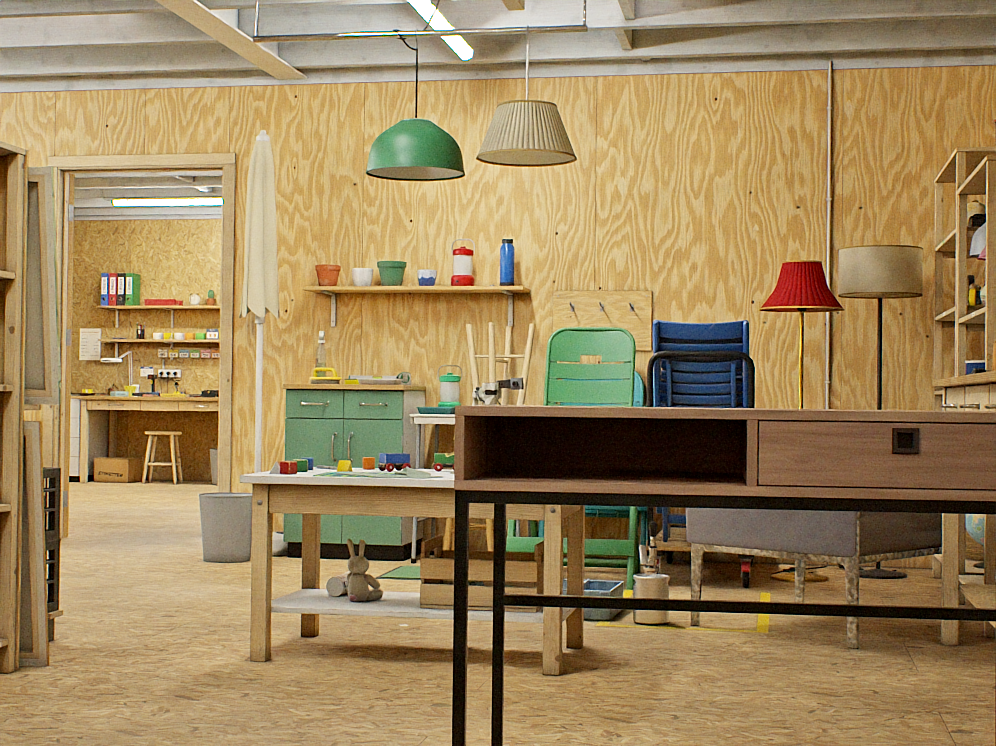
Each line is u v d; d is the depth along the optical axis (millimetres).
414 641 4962
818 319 7462
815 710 3927
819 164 7477
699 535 5350
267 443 7977
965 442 2233
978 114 7341
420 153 4438
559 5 6873
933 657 4773
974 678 4415
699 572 5371
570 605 2744
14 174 4330
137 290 14103
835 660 4695
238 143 8043
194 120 8092
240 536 7253
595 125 7689
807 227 7481
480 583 4724
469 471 2395
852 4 6630
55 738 3502
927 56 7386
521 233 7748
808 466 2265
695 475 2583
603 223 7671
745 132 7548
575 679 4322
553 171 7724
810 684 4289
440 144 4468
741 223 7542
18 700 3930
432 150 4449
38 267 4419
